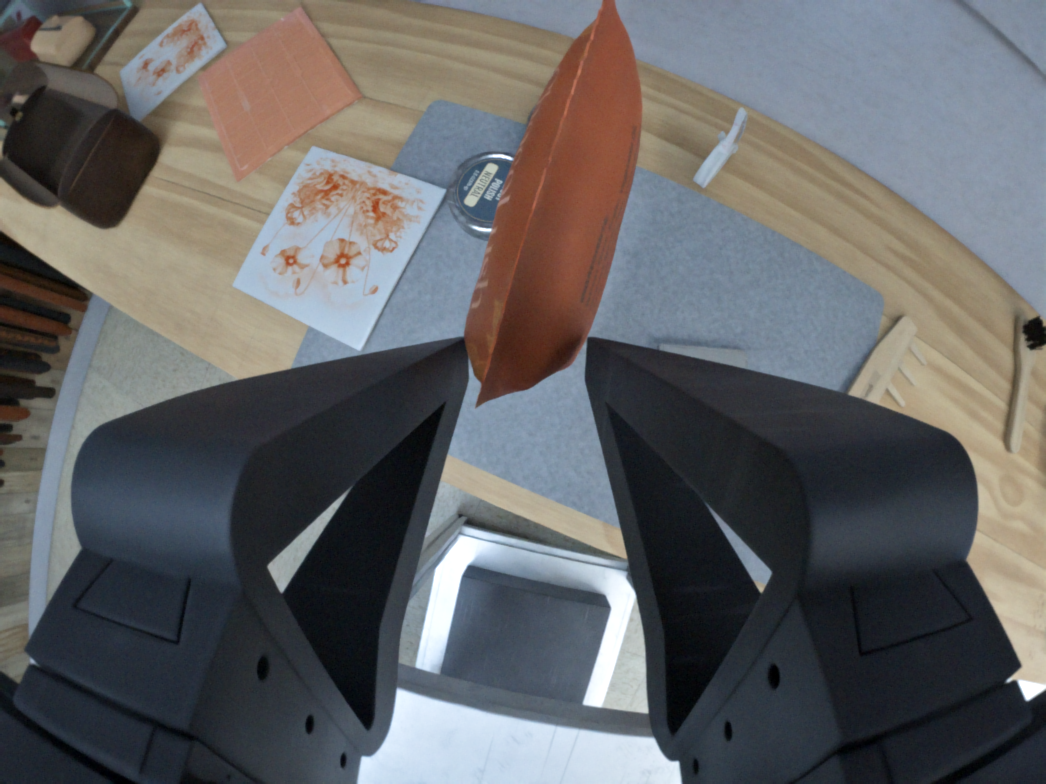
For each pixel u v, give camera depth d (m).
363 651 0.060
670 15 0.356
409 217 0.410
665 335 0.407
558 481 0.399
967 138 0.290
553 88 0.084
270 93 0.431
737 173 0.422
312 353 0.410
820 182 0.421
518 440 0.402
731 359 0.393
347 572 0.067
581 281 0.090
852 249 0.415
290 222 0.416
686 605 0.063
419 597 1.304
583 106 0.076
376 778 0.377
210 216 0.427
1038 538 0.386
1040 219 0.296
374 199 0.413
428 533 1.318
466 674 1.044
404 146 0.424
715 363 0.071
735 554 0.069
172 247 0.426
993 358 0.404
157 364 1.367
